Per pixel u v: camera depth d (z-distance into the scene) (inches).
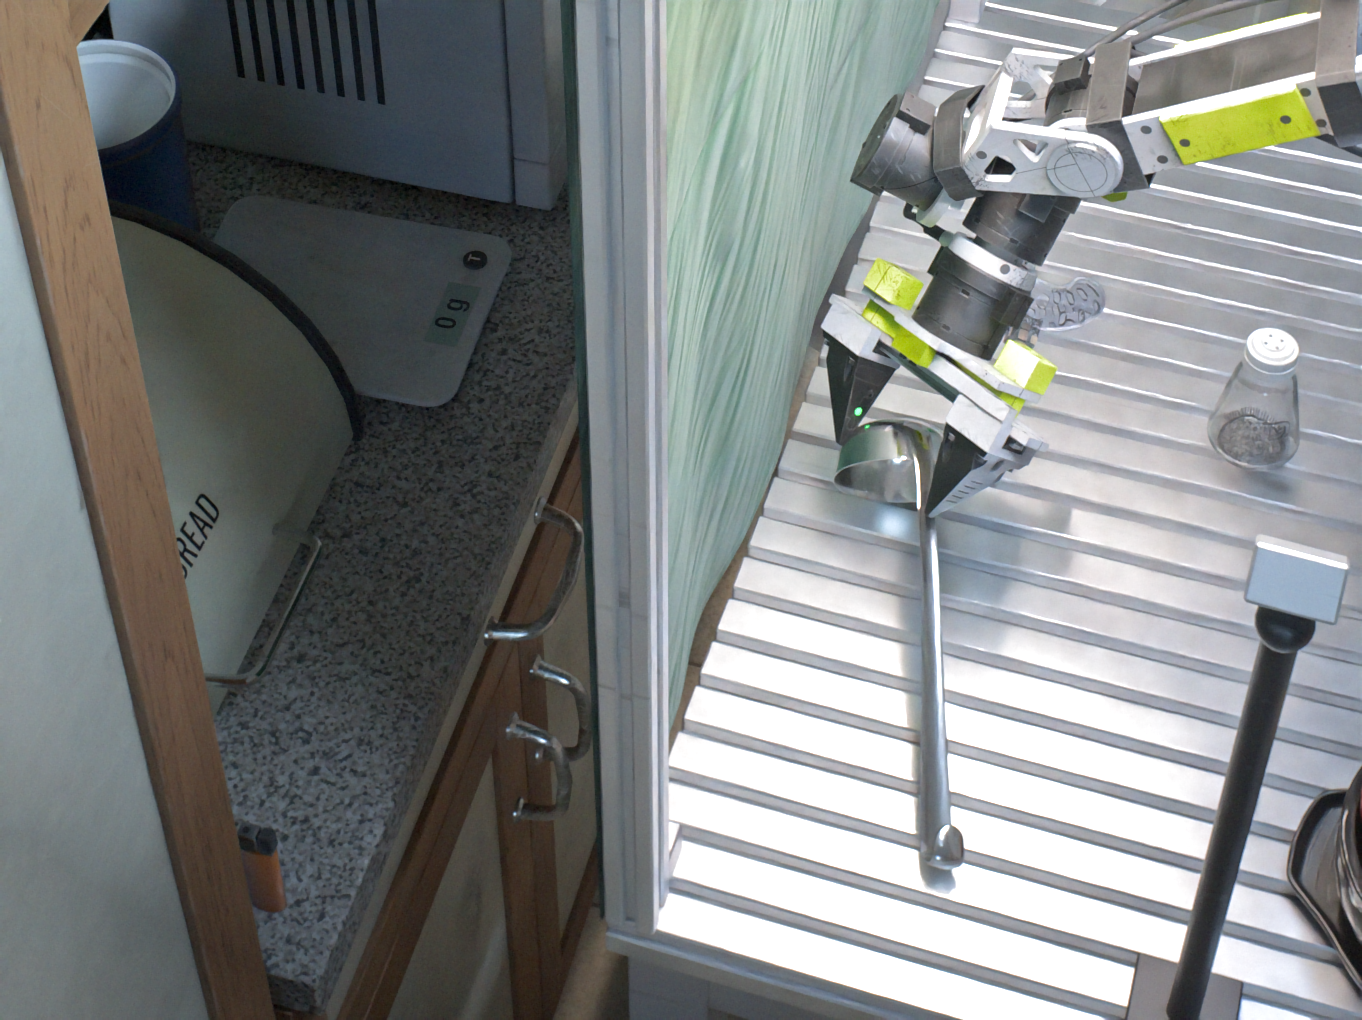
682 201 50.63
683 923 56.31
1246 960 55.42
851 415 64.10
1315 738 59.93
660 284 43.64
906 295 63.24
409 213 74.41
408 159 73.87
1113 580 63.59
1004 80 60.98
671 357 52.20
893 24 73.75
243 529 61.55
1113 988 54.95
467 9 69.39
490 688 69.89
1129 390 68.61
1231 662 61.60
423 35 70.50
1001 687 61.12
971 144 60.28
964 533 64.82
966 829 58.09
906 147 60.89
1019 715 60.77
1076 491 65.85
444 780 66.61
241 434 62.28
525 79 70.45
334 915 56.65
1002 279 61.14
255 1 71.55
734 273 57.05
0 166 35.59
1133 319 70.75
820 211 68.03
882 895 57.31
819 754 59.71
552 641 77.94
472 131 72.36
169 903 47.64
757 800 59.14
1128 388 68.62
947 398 61.63
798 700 60.94
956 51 79.76
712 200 53.88
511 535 65.76
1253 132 56.60
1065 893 56.77
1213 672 61.79
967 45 79.98
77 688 41.52
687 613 60.34
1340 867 54.63
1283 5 126.70
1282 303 71.04
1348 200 74.60
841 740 60.00
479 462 66.96
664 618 49.90
